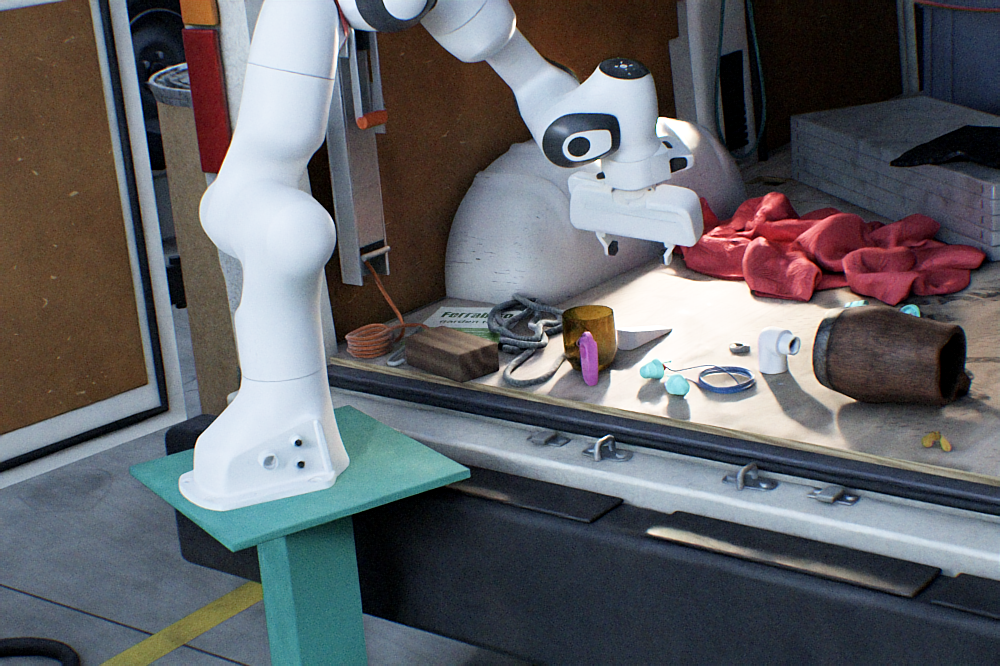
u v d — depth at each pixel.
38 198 2.423
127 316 2.555
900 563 2.071
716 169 3.343
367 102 2.745
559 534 2.284
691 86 3.643
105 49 2.465
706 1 3.638
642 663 2.261
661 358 2.642
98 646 3.273
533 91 2.512
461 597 2.431
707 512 2.252
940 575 2.050
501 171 3.097
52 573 3.601
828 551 2.116
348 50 2.663
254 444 2.247
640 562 2.213
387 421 2.597
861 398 2.364
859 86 4.259
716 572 2.143
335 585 2.365
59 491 4.026
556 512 2.291
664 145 2.551
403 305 2.972
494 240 2.994
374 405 2.668
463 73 3.056
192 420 2.762
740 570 2.123
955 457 2.193
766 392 2.467
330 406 2.314
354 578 2.379
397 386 2.665
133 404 2.592
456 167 3.060
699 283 2.999
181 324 5.215
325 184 2.809
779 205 3.159
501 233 2.990
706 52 3.654
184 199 3.728
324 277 2.764
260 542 2.150
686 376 2.557
